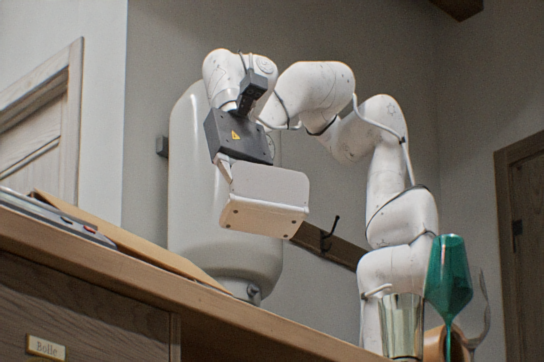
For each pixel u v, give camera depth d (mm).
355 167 4637
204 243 3608
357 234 4558
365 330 2706
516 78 4865
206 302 1919
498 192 4793
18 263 1710
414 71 5063
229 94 2553
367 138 2868
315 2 4682
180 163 3735
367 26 4893
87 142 3953
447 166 5017
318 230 4374
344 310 4410
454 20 5153
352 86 2840
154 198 3865
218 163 2457
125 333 1822
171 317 1894
